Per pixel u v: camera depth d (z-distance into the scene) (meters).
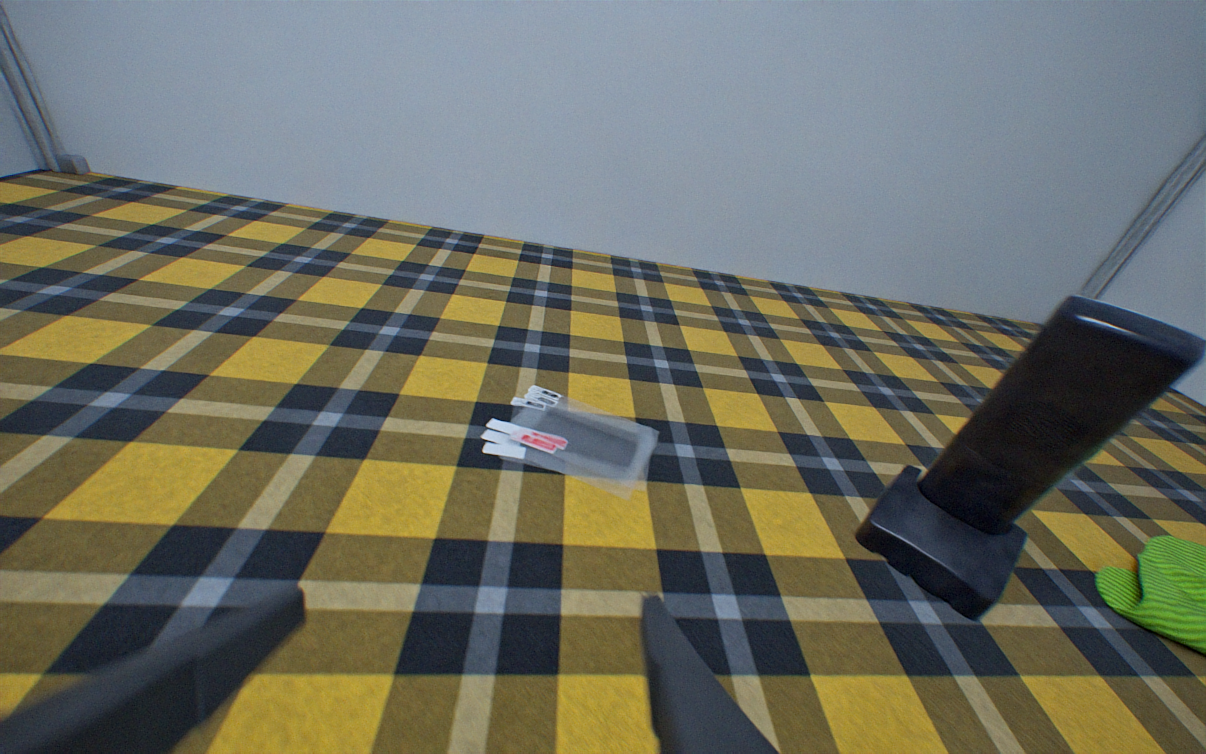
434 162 0.603
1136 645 0.286
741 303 0.631
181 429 0.283
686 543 0.285
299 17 0.511
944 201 0.685
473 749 0.183
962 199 0.685
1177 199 0.691
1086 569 0.333
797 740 0.208
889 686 0.236
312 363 0.358
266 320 0.392
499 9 0.520
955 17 0.558
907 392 0.507
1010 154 0.654
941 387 0.534
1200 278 0.663
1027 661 0.263
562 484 0.305
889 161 0.647
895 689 0.235
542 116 0.583
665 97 0.581
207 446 0.277
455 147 0.595
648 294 0.595
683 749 0.064
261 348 0.361
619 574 0.259
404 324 0.428
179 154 0.575
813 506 0.333
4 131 0.517
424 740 0.183
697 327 0.542
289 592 0.110
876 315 0.695
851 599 0.274
